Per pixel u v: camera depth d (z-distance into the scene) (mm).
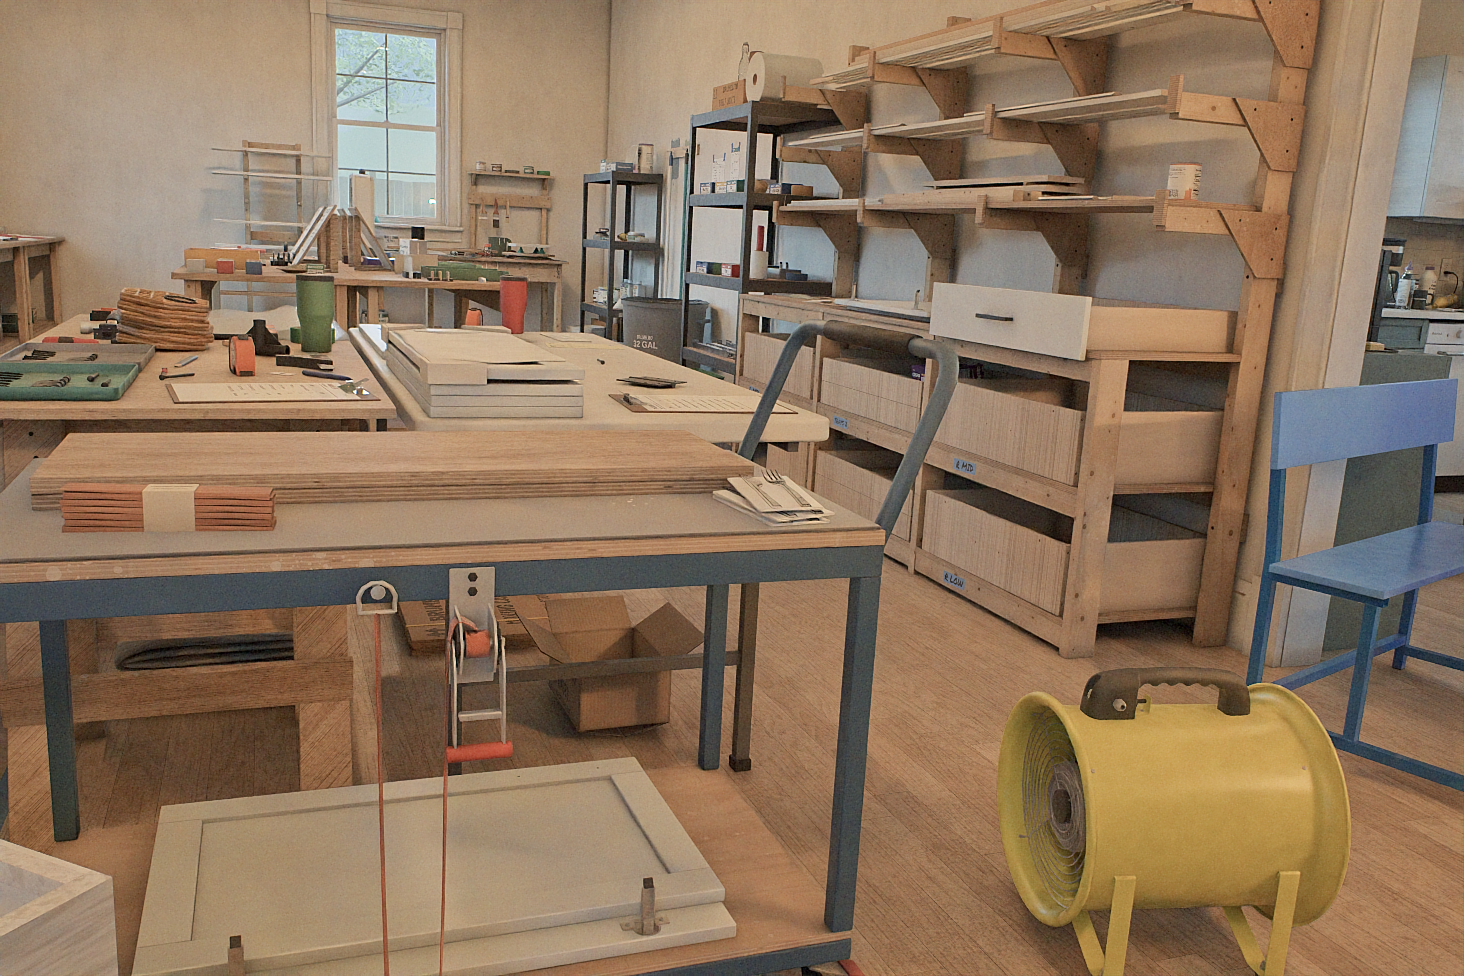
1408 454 3459
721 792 1969
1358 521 3448
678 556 1388
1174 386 3711
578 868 1650
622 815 1807
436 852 1672
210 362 2463
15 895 670
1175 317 3291
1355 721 2641
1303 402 2709
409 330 2674
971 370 4443
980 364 4460
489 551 1309
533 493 1531
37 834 2027
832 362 4660
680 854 1687
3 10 8139
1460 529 3212
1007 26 4147
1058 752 2048
